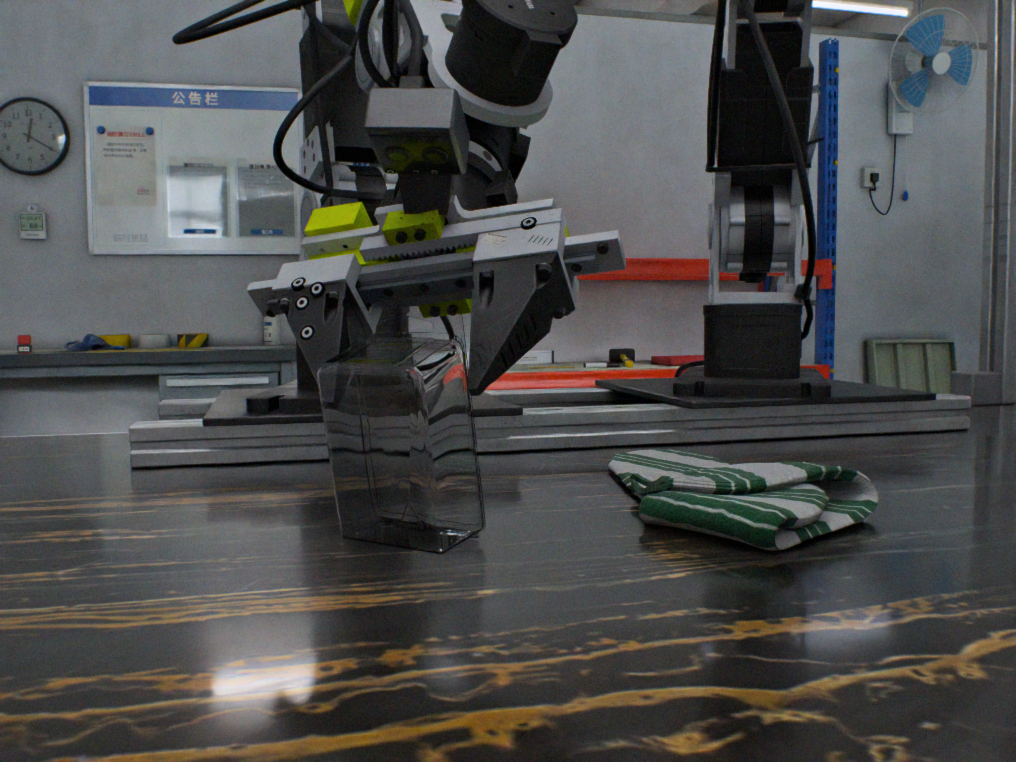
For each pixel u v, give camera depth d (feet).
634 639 1.010
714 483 1.559
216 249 11.542
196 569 1.288
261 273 11.743
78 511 1.658
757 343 2.662
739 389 2.483
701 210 13.099
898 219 13.878
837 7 15.633
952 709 0.819
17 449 2.399
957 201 14.104
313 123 2.341
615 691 0.873
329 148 2.307
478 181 1.634
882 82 13.619
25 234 10.957
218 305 11.651
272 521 1.580
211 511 1.658
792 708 0.829
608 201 12.759
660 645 0.991
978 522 1.527
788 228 2.575
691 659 0.950
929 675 0.897
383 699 0.858
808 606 1.113
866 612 1.087
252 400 2.174
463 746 0.764
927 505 1.663
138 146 11.214
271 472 2.052
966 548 1.365
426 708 0.838
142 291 11.418
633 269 10.963
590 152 12.637
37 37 10.872
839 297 13.747
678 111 12.890
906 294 14.022
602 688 0.880
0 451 2.365
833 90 11.402
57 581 1.228
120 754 0.746
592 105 12.587
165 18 11.200
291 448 2.180
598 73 12.568
